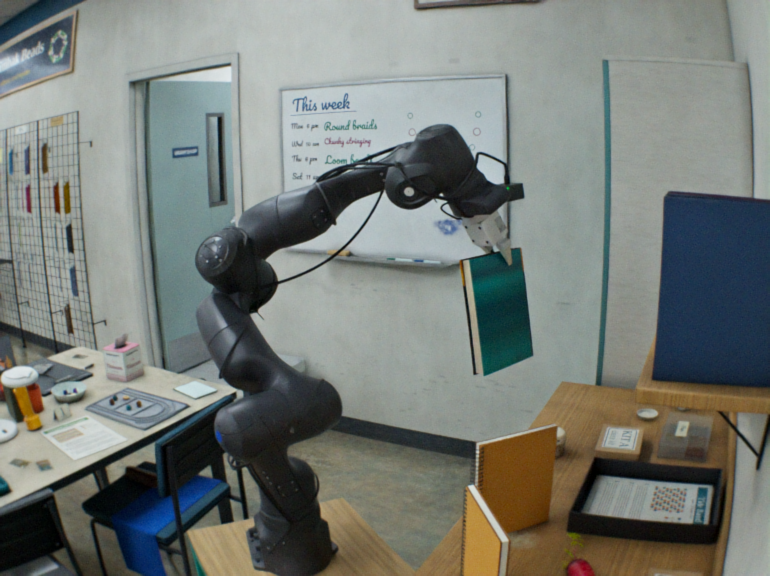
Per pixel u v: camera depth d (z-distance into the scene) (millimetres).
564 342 2948
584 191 2777
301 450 3410
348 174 1375
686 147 1682
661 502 1222
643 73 1696
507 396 3131
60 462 1692
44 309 4902
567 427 1650
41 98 4472
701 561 998
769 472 691
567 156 2781
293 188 3455
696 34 2391
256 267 1307
